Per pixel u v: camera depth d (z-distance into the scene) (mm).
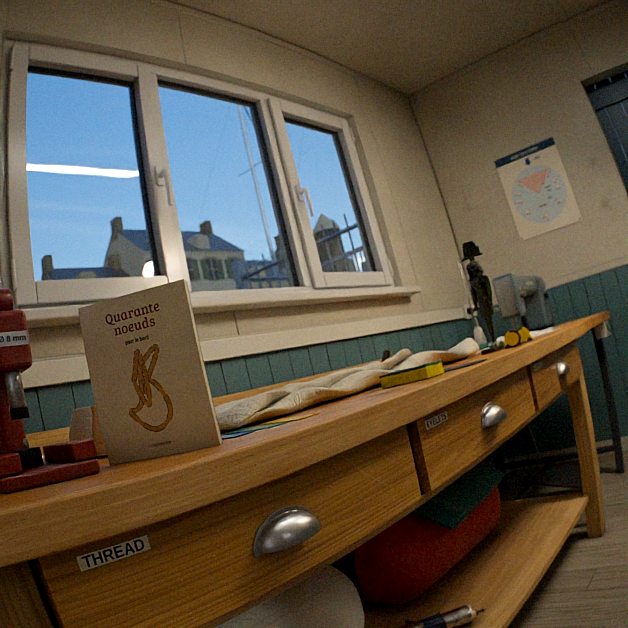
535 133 2658
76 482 461
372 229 2461
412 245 2665
